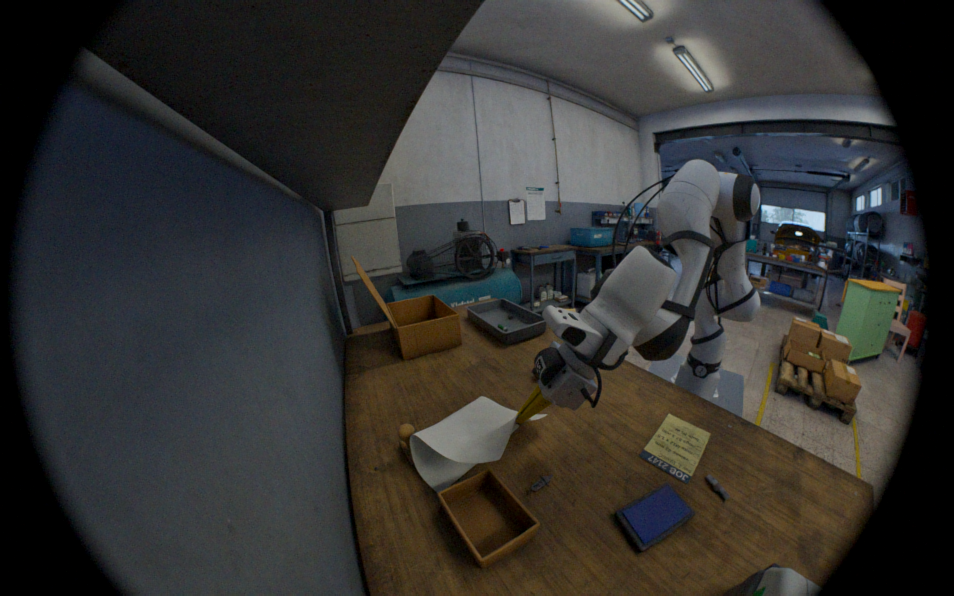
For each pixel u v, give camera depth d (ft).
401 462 1.267
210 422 0.332
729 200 1.077
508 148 8.748
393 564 0.676
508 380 2.012
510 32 5.636
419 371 2.241
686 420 1.205
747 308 1.374
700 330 1.821
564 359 1.090
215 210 0.487
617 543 0.655
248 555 0.225
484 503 0.983
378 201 3.642
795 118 3.532
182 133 0.284
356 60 0.313
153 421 0.179
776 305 7.741
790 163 9.488
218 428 0.351
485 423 1.445
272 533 0.344
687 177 1.089
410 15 0.225
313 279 1.877
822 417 1.855
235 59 0.187
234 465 0.351
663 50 4.913
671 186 1.170
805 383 2.645
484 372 2.159
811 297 5.550
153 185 0.227
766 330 6.026
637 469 1.002
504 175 8.965
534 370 1.972
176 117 0.246
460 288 7.342
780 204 16.466
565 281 11.312
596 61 6.793
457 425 1.383
